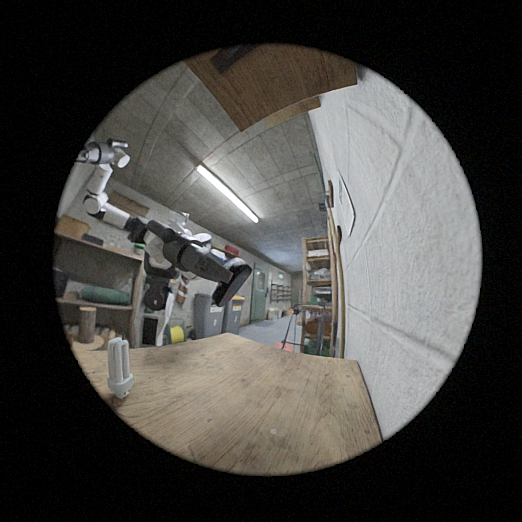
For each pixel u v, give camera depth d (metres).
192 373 0.188
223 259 2.520
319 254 1.645
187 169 1.036
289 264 4.977
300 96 0.091
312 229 2.210
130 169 0.829
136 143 0.590
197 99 0.428
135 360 0.152
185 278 0.473
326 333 1.307
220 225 2.278
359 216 0.273
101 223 0.799
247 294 3.548
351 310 0.452
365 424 0.068
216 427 0.081
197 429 0.071
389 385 0.084
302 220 1.965
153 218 1.461
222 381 0.186
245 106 0.108
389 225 0.131
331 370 0.230
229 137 0.761
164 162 0.888
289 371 0.244
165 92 0.313
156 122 0.493
